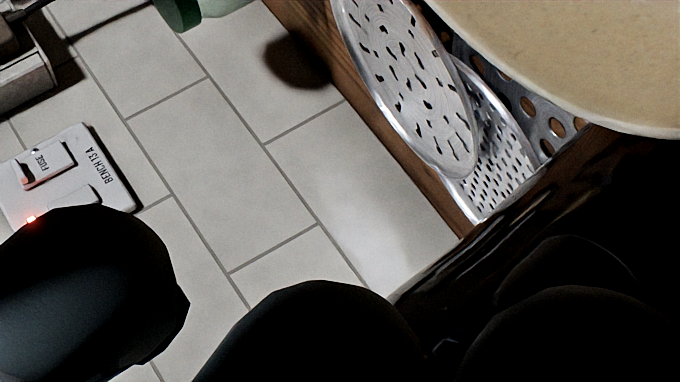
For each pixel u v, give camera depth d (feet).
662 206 0.666
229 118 2.253
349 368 0.301
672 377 0.216
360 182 2.102
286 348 0.310
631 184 0.696
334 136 2.173
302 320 0.316
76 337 0.348
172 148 2.243
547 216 0.730
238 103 2.269
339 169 2.129
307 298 0.324
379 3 1.662
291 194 2.122
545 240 0.710
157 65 2.370
